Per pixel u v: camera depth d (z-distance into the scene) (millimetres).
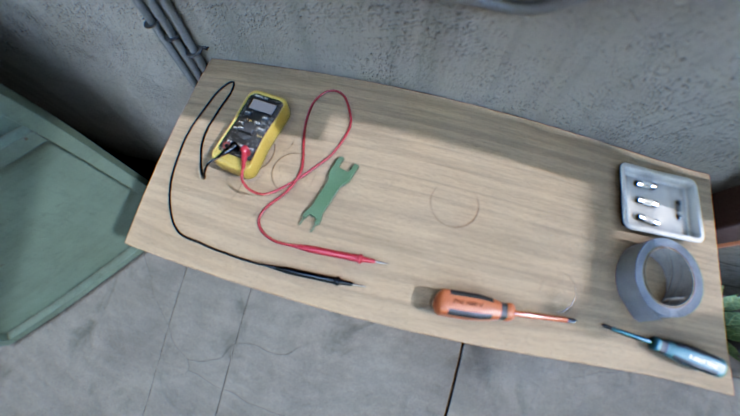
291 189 482
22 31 602
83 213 915
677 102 381
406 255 452
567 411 1061
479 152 497
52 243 915
